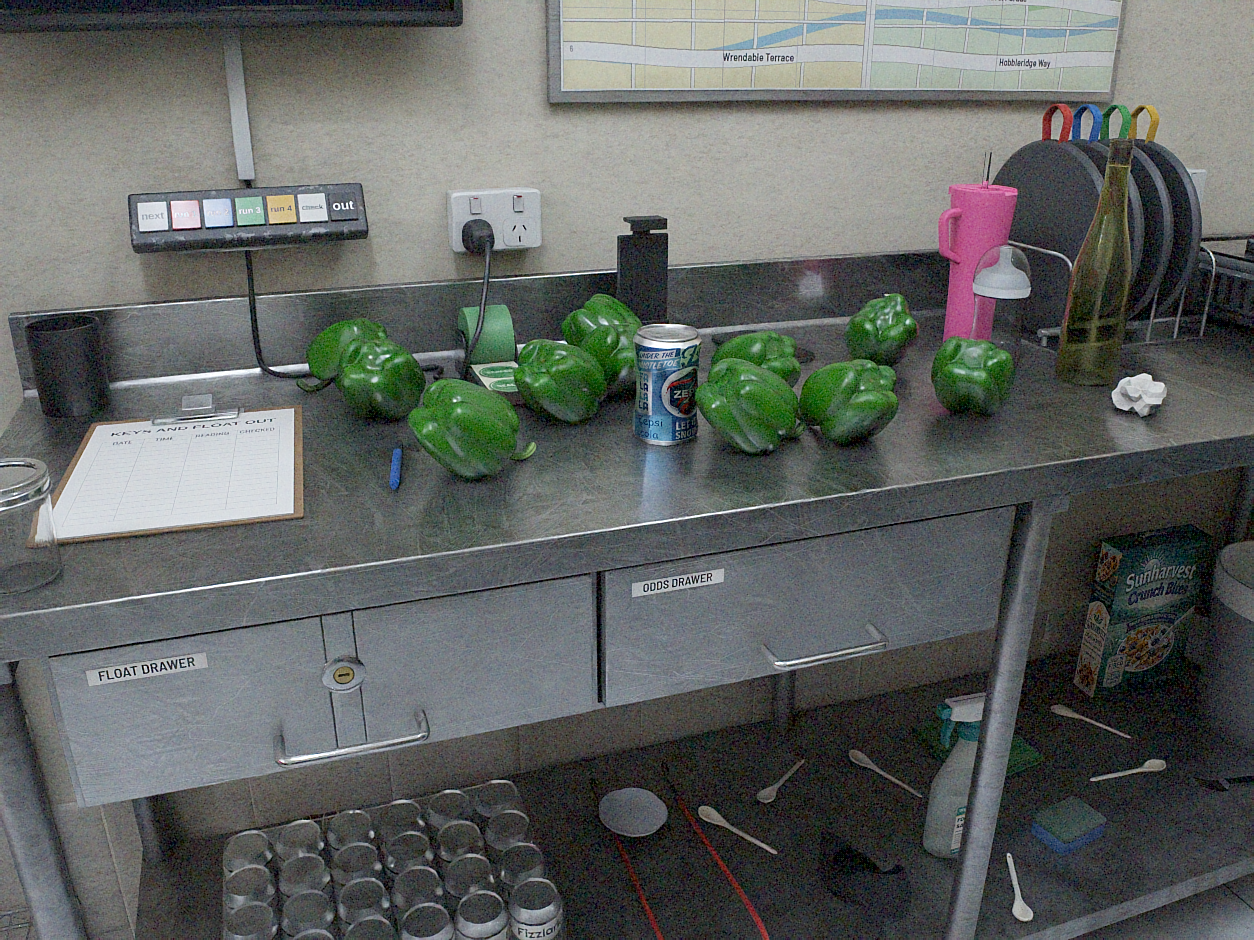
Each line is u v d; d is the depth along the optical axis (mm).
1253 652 1658
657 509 930
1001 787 1233
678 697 1746
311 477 997
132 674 808
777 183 1482
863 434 1060
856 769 1681
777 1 1368
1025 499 1041
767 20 1373
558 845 1519
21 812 833
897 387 1268
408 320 1355
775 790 1624
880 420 1044
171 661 815
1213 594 1747
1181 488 1989
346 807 1606
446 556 850
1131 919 1630
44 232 1195
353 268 1329
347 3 1136
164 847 1465
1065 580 1969
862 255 1545
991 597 1091
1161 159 1419
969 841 1266
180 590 787
